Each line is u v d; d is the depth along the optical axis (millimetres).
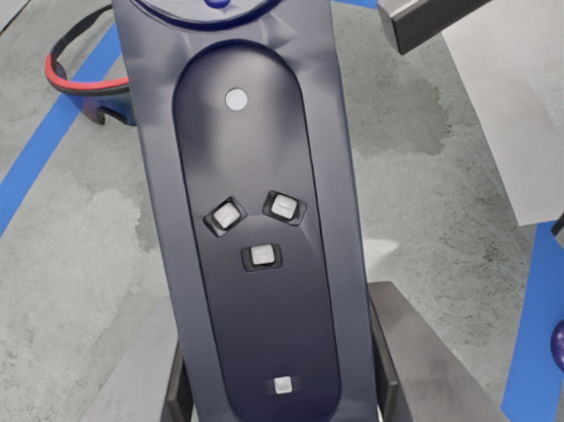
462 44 338
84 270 294
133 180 321
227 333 85
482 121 305
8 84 389
